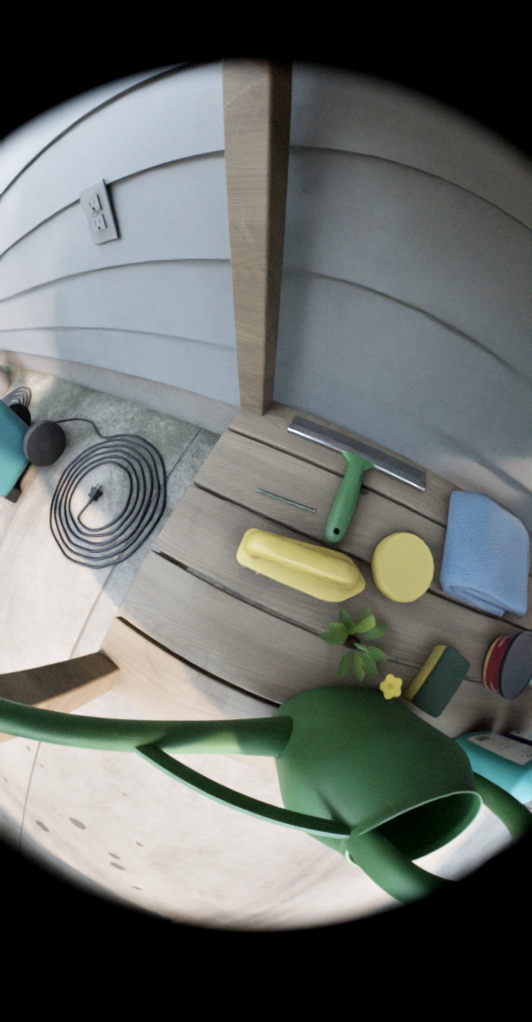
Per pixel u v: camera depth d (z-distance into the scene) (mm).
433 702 200
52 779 238
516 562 252
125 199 156
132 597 292
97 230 197
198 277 276
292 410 413
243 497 350
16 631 438
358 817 58
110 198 152
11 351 787
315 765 111
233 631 279
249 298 222
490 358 186
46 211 143
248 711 237
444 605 282
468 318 164
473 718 195
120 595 508
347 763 103
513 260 79
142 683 246
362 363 299
